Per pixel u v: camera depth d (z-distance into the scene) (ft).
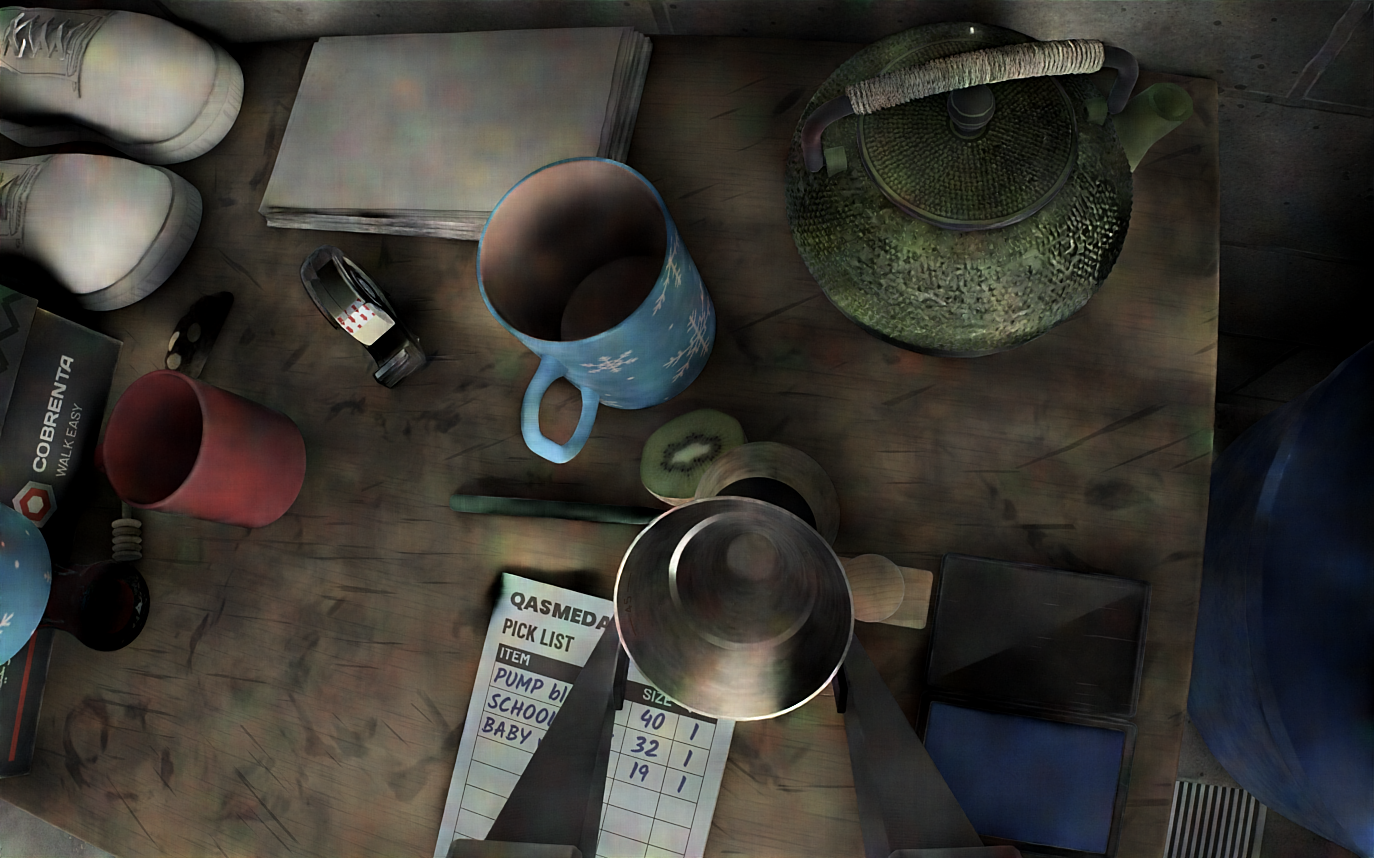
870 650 1.464
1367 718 1.477
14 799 1.752
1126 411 1.461
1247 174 1.869
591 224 1.542
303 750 1.631
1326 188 1.831
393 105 1.839
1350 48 1.384
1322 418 1.890
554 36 1.792
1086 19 1.518
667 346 1.419
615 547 1.595
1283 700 1.803
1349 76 1.454
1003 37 1.274
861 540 1.509
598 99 1.732
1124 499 1.430
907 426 1.536
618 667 0.687
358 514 1.717
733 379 1.620
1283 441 2.021
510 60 1.802
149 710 1.724
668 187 1.735
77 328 1.812
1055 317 1.289
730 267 1.670
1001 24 1.594
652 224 1.503
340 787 1.599
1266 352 2.880
